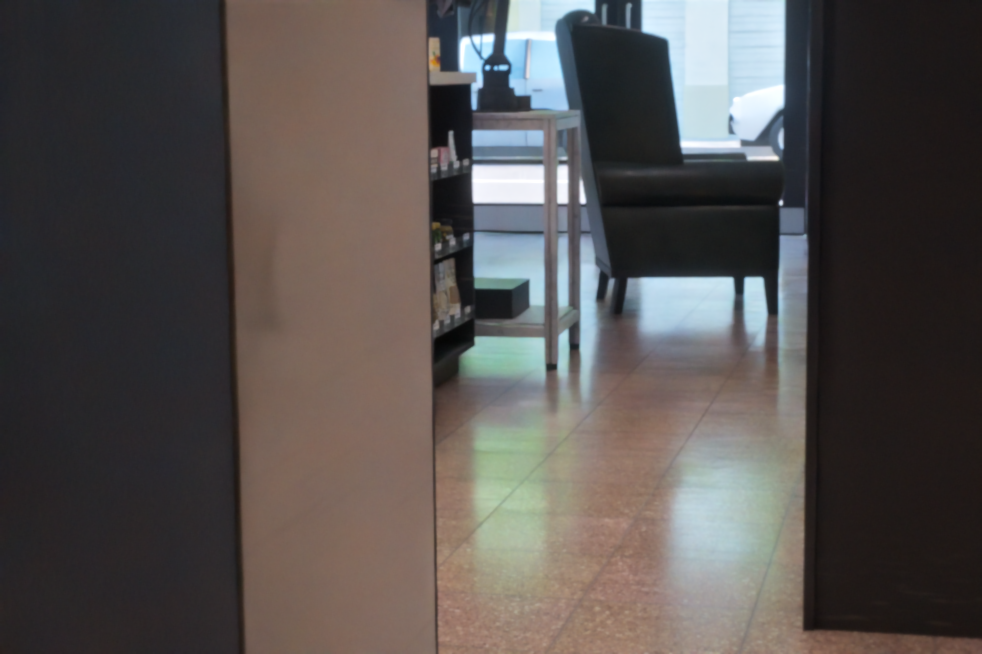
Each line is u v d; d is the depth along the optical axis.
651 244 7.196
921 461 3.107
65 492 0.434
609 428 4.980
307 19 0.593
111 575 0.460
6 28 0.402
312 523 0.609
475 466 4.524
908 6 3.010
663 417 5.128
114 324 0.458
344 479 0.641
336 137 0.624
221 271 0.526
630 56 7.025
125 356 0.465
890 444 3.115
